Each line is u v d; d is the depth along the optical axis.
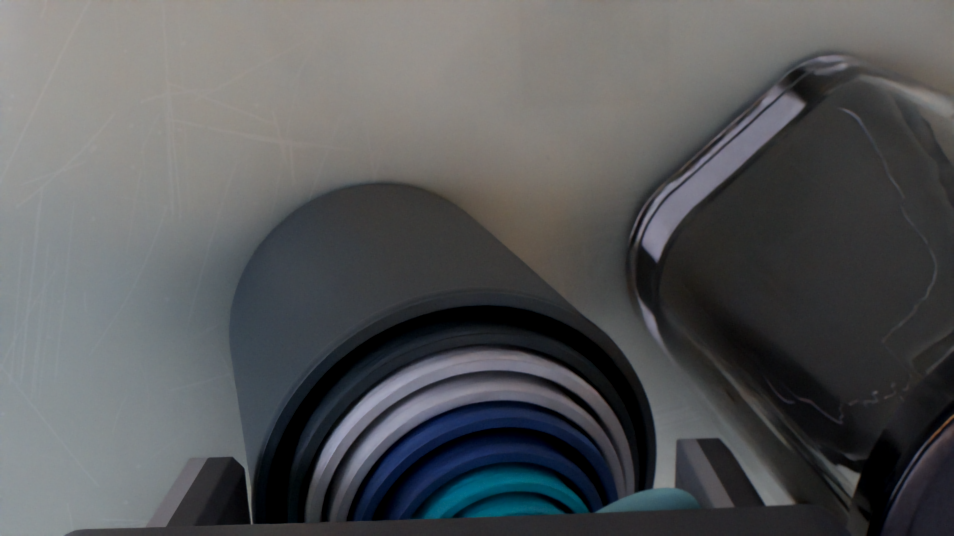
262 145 0.275
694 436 0.313
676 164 0.280
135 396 0.300
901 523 0.173
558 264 0.290
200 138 0.273
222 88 0.269
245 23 0.262
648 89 0.271
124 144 0.273
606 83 0.270
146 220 0.281
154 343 0.295
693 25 0.264
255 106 0.271
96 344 0.294
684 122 0.275
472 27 0.264
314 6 0.261
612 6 0.262
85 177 0.276
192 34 0.263
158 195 0.279
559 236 0.287
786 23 0.264
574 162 0.279
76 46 0.263
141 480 0.311
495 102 0.272
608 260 0.290
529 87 0.271
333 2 0.261
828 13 0.263
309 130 0.274
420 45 0.266
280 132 0.274
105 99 0.269
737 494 0.173
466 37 0.265
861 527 0.182
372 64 0.267
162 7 0.260
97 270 0.286
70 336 0.293
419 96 0.271
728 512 0.140
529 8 0.262
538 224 0.285
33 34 0.261
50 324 0.291
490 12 0.263
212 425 0.305
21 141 0.272
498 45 0.266
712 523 0.139
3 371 0.296
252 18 0.262
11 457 0.306
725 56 0.268
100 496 0.312
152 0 0.259
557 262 0.290
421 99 0.271
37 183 0.276
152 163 0.276
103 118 0.270
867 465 0.181
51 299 0.289
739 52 0.267
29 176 0.275
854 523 0.184
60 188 0.277
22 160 0.274
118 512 0.314
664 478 0.318
